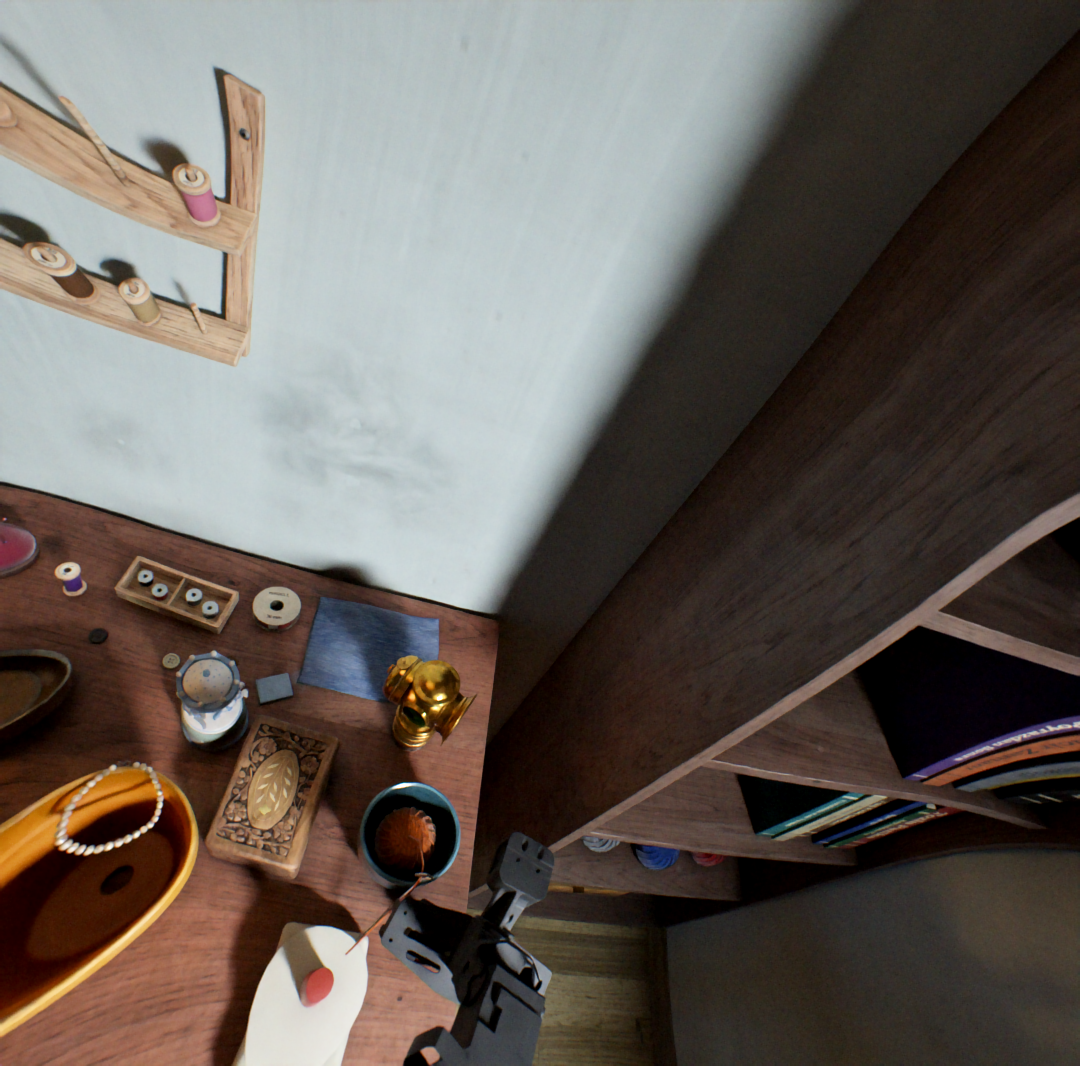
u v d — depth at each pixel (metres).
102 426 0.676
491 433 0.658
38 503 0.746
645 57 0.395
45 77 0.443
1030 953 0.717
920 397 0.394
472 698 0.665
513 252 0.510
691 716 0.555
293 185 0.472
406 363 0.598
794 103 0.409
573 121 0.430
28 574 0.685
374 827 0.655
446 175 0.465
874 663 0.760
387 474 0.714
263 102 0.418
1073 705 0.512
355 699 0.754
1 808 0.555
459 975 0.380
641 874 1.069
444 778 0.732
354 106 0.426
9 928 0.500
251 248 0.498
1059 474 0.286
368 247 0.512
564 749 0.839
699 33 0.384
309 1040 0.495
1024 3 0.391
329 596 0.835
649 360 0.581
